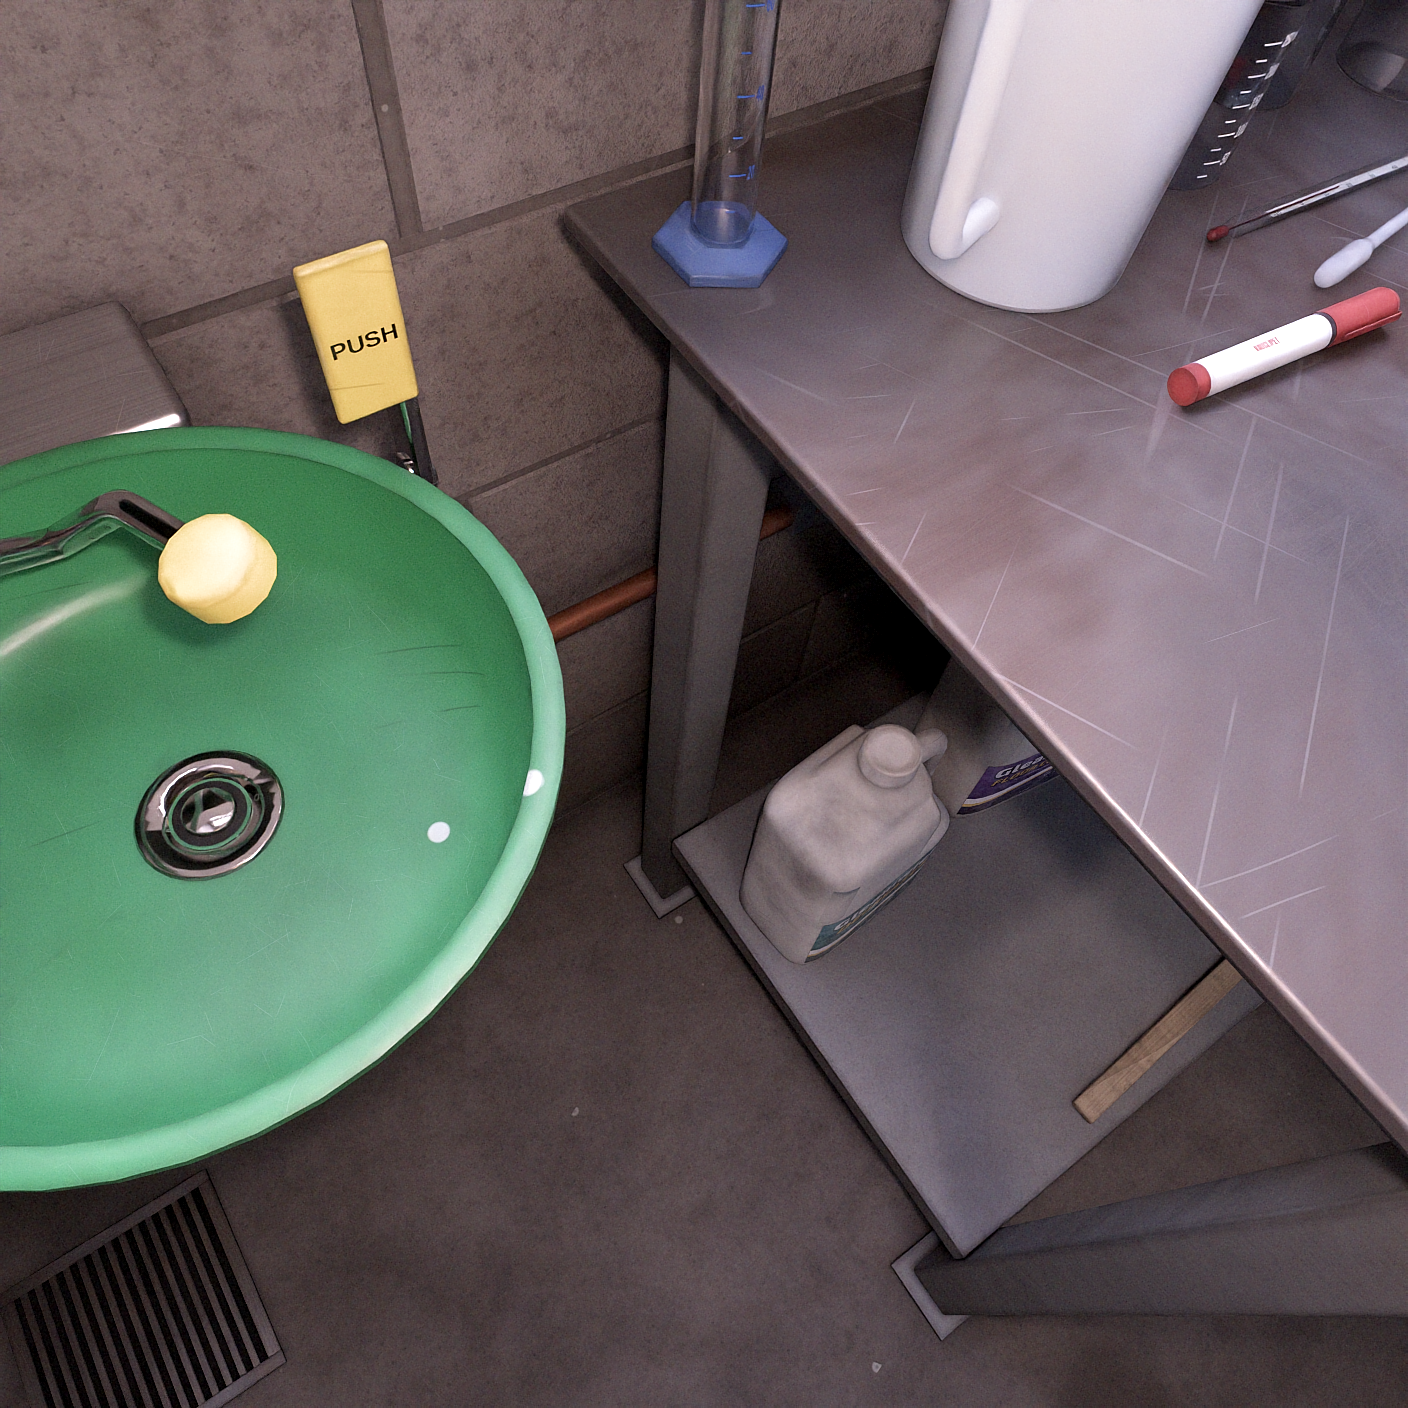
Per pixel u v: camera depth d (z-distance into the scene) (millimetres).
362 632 480
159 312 506
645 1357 1002
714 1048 1153
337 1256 1025
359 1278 1017
